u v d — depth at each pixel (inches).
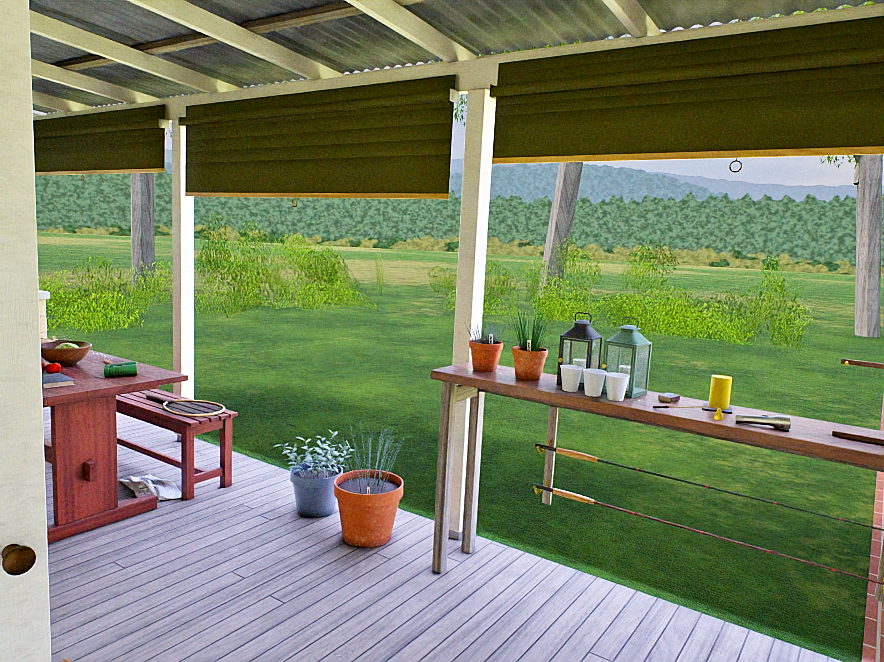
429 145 123.74
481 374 109.87
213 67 156.78
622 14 94.14
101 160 188.34
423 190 125.37
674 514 148.19
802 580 120.81
